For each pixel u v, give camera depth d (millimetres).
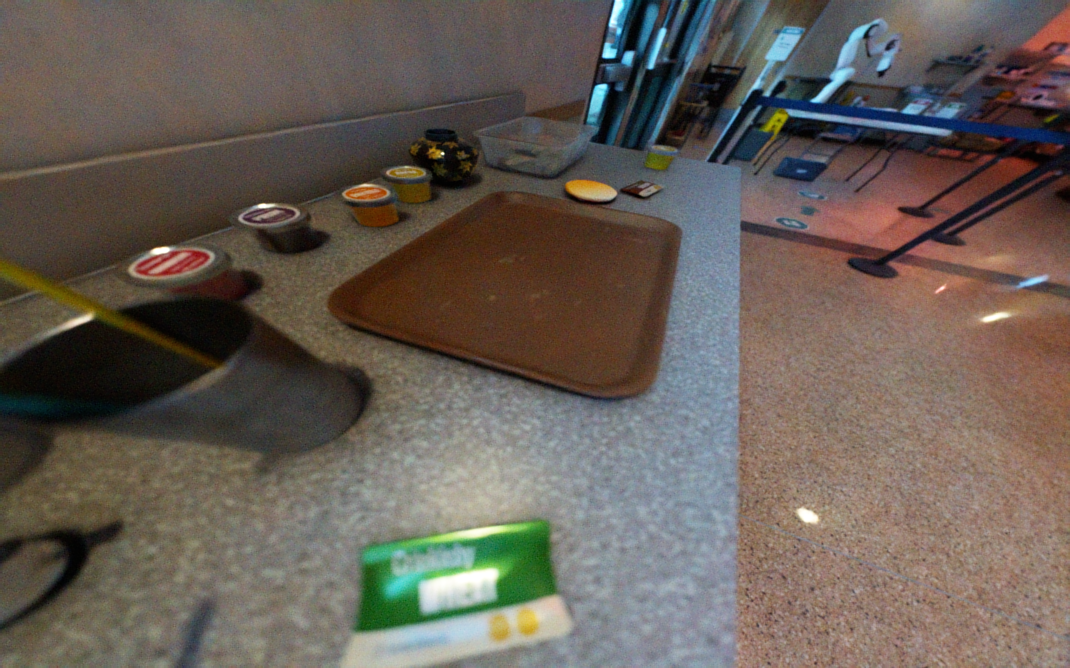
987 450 1145
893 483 1026
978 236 2728
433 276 317
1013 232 2868
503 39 619
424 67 494
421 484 175
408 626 126
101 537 148
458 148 447
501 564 143
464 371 236
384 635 125
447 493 173
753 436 1116
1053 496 1034
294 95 362
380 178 509
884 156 5027
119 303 261
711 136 5182
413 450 189
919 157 5184
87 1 225
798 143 5300
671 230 414
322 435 176
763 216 2698
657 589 149
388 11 406
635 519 170
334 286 299
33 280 96
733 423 220
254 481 170
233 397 111
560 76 902
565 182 567
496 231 400
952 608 795
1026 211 3383
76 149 252
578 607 142
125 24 243
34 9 210
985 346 1596
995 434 1200
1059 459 1140
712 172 687
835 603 785
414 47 462
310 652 126
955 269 2220
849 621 762
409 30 443
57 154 245
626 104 1731
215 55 292
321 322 262
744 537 878
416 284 305
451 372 234
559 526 165
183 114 293
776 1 4816
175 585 138
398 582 136
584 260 363
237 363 106
